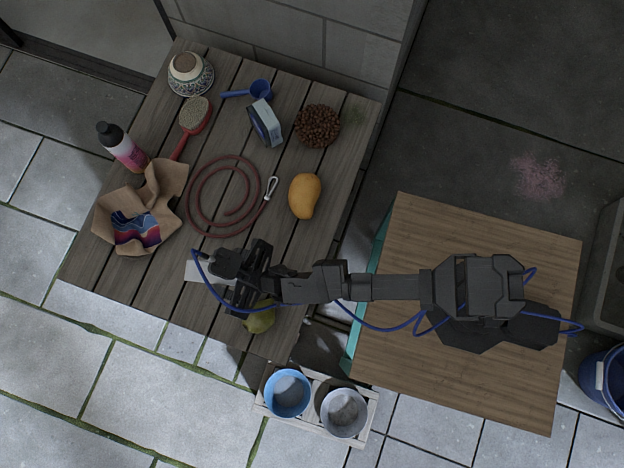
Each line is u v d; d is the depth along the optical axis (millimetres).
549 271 1148
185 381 1635
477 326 1037
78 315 1685
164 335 1671
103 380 1635
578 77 1910
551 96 1890
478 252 1158
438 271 735
